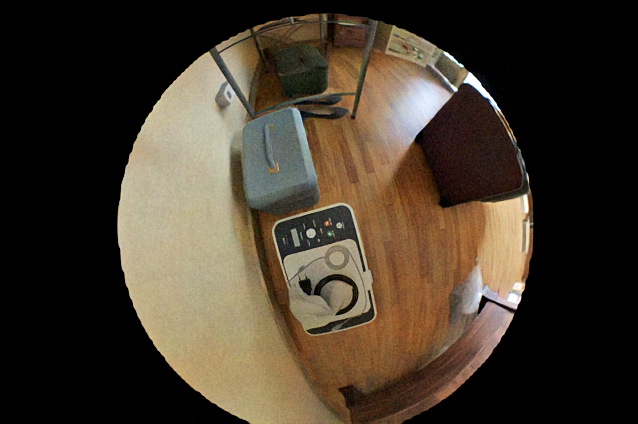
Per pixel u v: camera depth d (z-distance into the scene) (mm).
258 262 473
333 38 478
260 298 426
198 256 216
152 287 76
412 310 530
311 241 412
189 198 209
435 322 522
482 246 534
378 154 562
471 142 239
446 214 547
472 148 247
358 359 520
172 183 156
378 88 583
